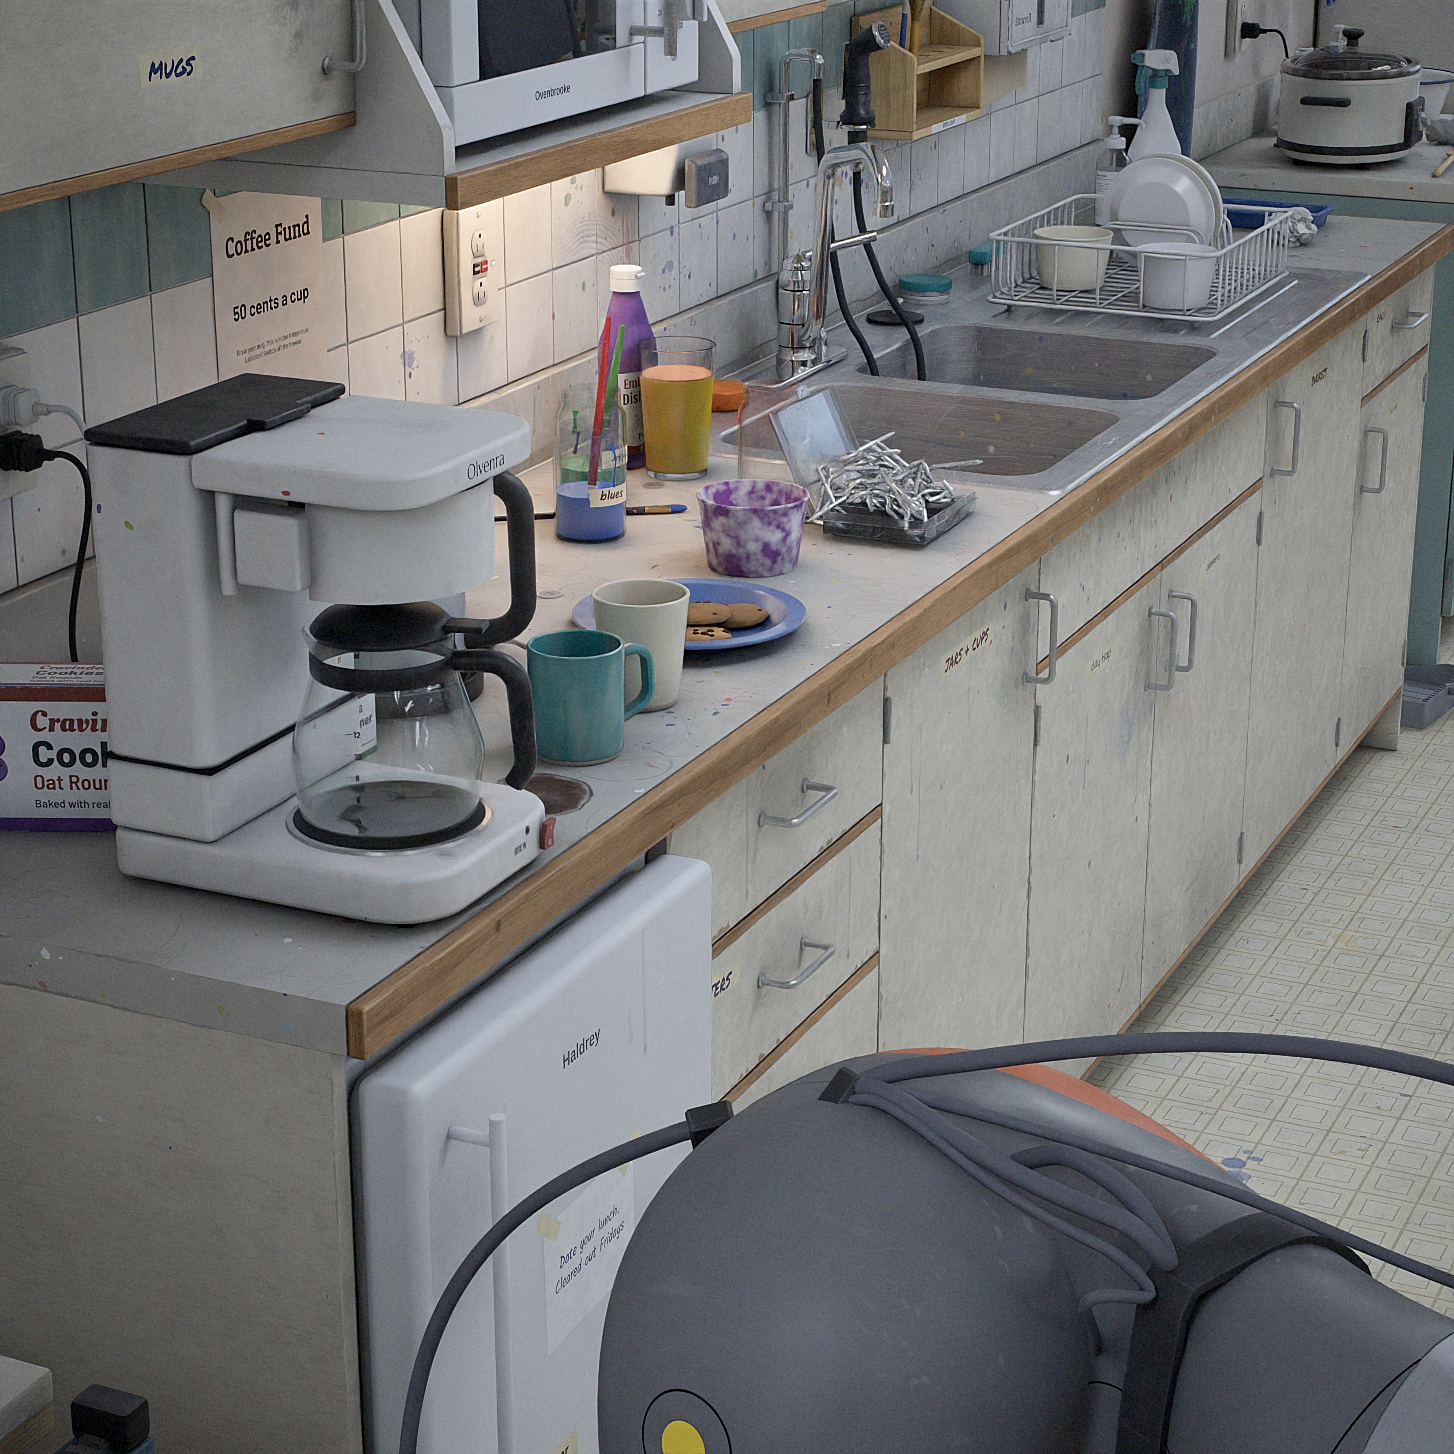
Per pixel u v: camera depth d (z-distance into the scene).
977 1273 1.004
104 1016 2.156
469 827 2.244
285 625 2.264
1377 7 6.294
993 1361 1.000
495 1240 1.221
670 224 3.708
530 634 2.851
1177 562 3.826
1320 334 4.221
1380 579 4.933
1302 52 5.899
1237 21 5.775
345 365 3.075
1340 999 4.272
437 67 2.441
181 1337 2.218
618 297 3.384
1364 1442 0.919
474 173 2.429
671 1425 1.002
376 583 2.126
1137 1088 4.004
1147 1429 1.001
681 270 3.754
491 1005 2.227
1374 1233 3.633
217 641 2.184
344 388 2.295
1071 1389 1.026
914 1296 0.991
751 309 3.925
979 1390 0.997
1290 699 4.482
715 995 2.672
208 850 2.221
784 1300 0.992
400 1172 2.117
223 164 2.496
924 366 4.101
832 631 2.861
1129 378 4.118
